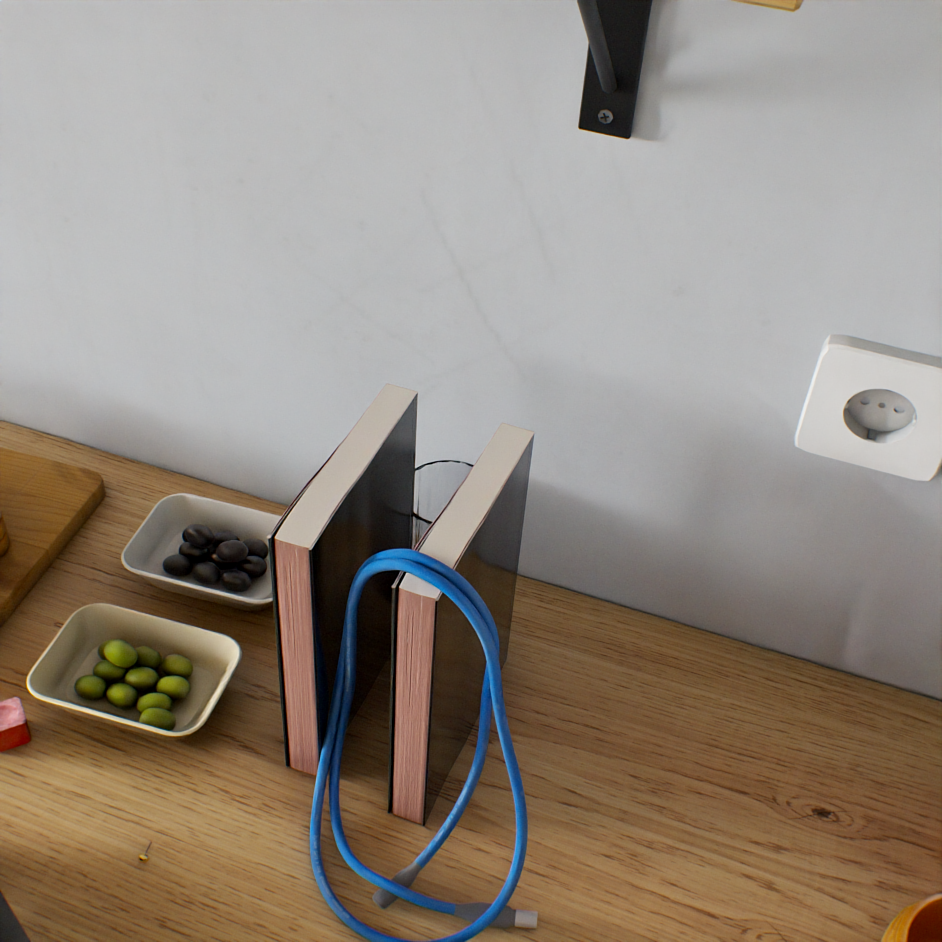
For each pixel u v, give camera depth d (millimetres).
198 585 875
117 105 770
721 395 749
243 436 924
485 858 737
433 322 791
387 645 835
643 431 788
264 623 864
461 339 792
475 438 843
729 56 617
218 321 858
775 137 635
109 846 732
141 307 875
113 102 769
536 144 685
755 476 779
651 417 778
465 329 786
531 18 640
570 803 768
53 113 792
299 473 929
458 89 681
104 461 979
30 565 870
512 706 821
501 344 783
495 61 663
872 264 661
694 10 609
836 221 652
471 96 681
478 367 802
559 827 755
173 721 773
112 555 905
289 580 656
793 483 772
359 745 793
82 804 751
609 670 848
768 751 804
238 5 695
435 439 857
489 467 686
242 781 769
